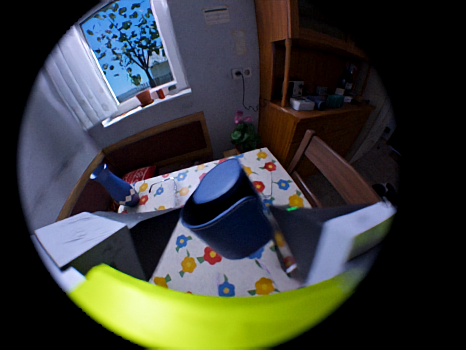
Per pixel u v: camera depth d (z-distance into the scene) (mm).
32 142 253
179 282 218
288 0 184
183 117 773
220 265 238
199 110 786
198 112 778
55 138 402
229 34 465
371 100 460
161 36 504
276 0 222
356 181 173
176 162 1047
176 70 678
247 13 375
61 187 409
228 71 625
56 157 404
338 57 499
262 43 473
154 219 56
